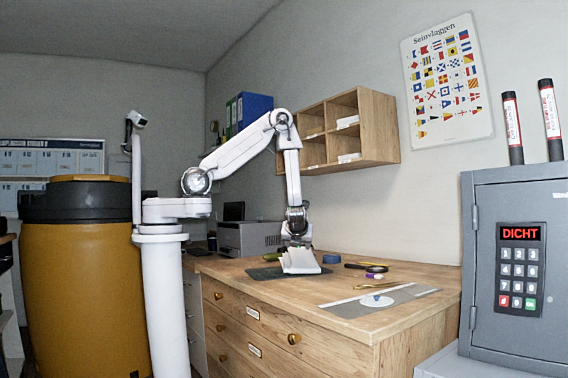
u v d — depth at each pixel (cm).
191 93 327.6
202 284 143.1
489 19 94.6
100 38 238.1
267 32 227.2
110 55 271.7
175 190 313.4
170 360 81.4
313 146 158.7
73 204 152.6
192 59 301.3
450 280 89.9
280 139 88.9
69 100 259.3
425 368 55.6
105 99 278.4
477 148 103.6
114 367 155.1
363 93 122.2
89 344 149.4
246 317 106.0
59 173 251.8
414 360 66.4
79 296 150.0
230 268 129.7
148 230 82.5
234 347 115.0
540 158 84.2
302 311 75.4
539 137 84.2
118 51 266.4
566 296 41.2
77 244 152.1
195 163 326.6
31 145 238.1
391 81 135.8
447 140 113.1
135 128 294.1
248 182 249.8
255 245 182.2
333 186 169.2
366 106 122.5
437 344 72.2
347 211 160.4
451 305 74.8
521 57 86.7
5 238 133.8
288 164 88.5
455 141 110.3
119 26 225.0
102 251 159.1
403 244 131.4
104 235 161.8
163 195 306.4
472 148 105.2
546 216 45.6
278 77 214.2
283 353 86.7
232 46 280.1
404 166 131.4
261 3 214.6
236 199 267.9
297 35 195.4
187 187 80.0
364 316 66.7
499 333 51.3
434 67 116.0
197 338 170.7
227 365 121.5
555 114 51.6
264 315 95.7
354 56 154.4
